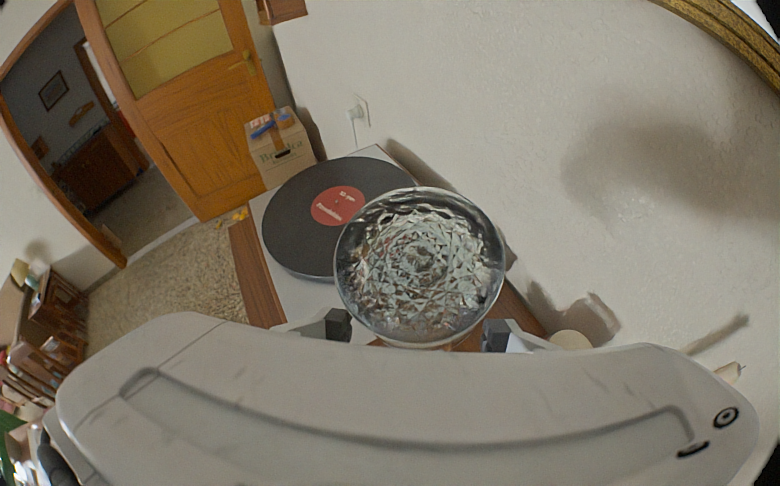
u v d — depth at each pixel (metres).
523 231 0.373
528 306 0.438
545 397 0.051
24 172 0.663
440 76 0.362
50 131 1.393
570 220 0.281
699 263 0.130
